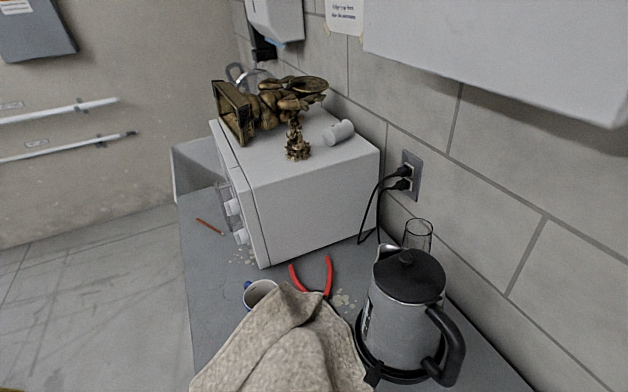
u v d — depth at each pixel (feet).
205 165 5.564
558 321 1.581
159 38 6.668
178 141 7.994
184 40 6.870
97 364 5.127
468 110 1.700
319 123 2.939
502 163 1.603
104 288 6.420
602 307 1.357
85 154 7.288
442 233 2.246
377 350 1.842
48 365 5.178
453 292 2.341
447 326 1.444
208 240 3.035
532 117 1.387
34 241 7.823
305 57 3.634
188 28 6.781
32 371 5.116
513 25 0.868
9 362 5.273
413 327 1.617
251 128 2.630
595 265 1.330
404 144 2.344
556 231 1.445
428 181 2.212
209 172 5.658
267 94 2.740
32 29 5.574
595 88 0.738
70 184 7.505
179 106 7.555
